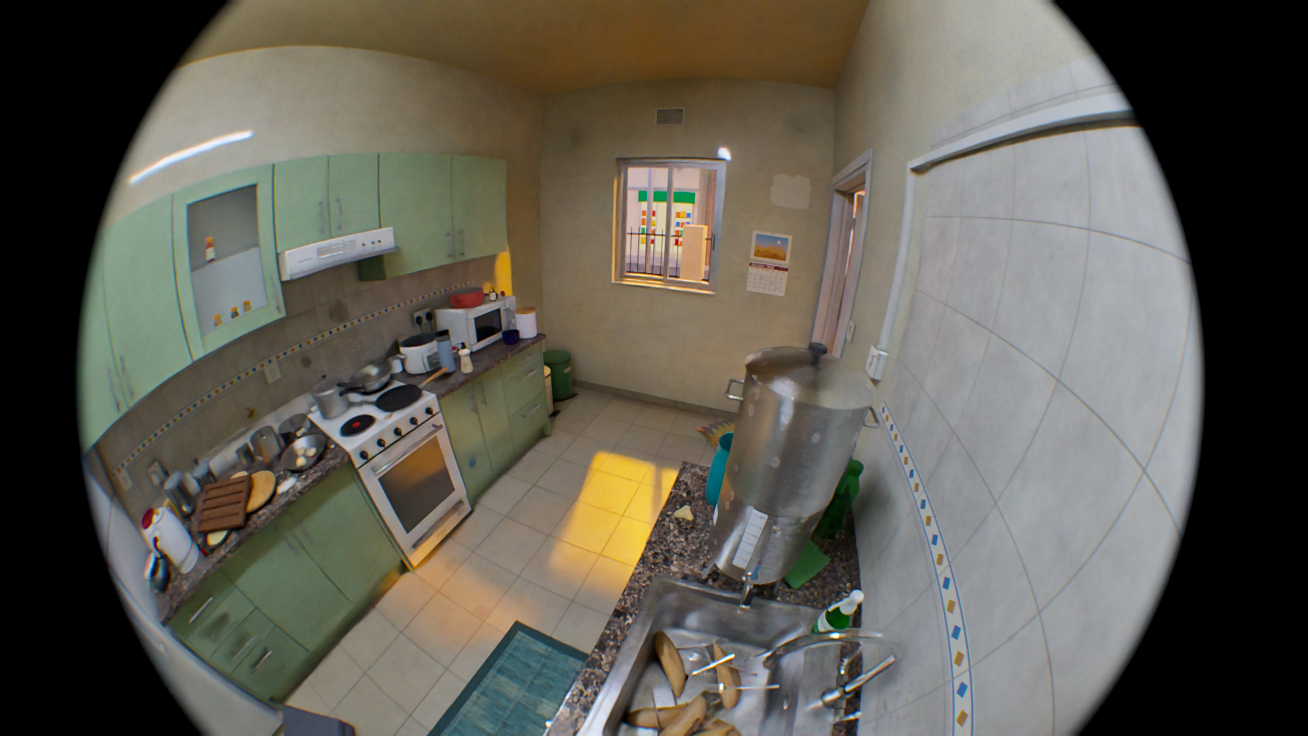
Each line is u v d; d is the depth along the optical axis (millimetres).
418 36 925
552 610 1436
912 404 667
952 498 417
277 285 824
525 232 2772
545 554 1747
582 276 3019
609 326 3140
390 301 1703
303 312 1166
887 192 915
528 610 1418
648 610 696
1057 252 189
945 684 216
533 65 1671
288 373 1134
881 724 285
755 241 2387
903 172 749
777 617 674
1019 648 127
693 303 2777
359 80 920
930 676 259
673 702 607
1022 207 249
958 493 403
